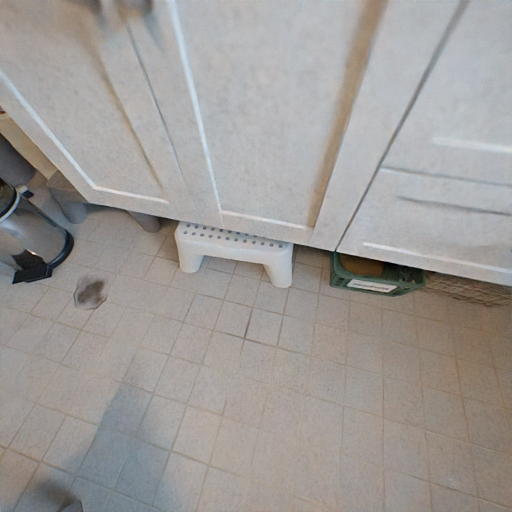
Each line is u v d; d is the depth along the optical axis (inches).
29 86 13.36
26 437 22.73
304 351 26.23
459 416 22.87
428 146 10.40
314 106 10.47
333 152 12.09
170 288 30.48
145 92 11.59
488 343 26.28
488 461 21.11
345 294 29.61
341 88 9.63
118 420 23.25
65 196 31.77
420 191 12.39
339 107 10.24
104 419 23.32
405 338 26.71
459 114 9.36
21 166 39.85
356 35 8.19
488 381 24.35
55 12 9.91
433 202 13.11
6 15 10.50
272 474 20.96
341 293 29.69
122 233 35.30
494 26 7.04
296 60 9.22
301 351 26.23
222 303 29.32
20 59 12.11
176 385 24.73
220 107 11.59
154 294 30.11
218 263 32.29
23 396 24.51
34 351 26.80
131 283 30.99
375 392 24.05
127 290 30.48
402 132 10.17
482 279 17.25
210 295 29.90
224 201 17.62
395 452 21.56
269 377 24.94
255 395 24.12
